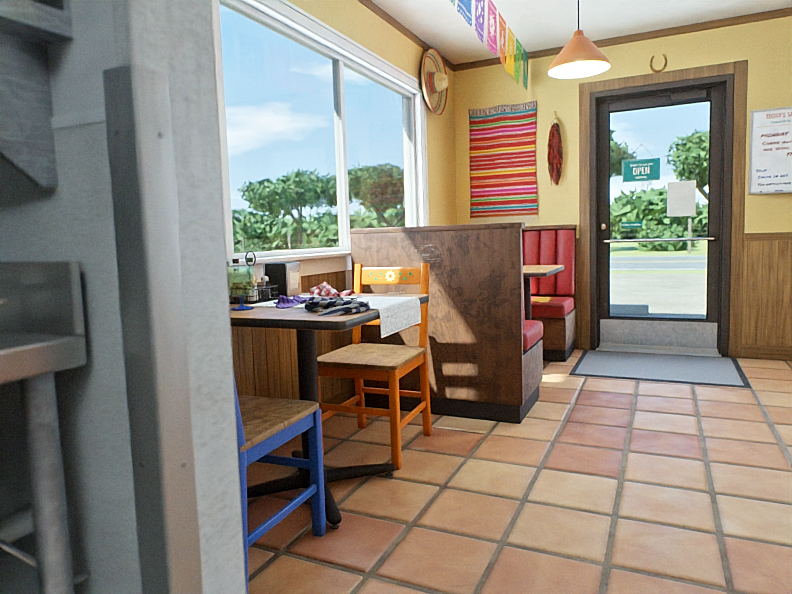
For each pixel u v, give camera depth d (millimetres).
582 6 3797
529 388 3091
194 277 791
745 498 2077
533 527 1915
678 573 1633
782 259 4092
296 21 2860
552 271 3658
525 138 4787
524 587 1592
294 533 1928
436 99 4613
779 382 3565
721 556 1717
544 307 4240
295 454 2504
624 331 4694
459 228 2982
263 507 2122
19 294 789
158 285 730
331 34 3152
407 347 2763
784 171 4031
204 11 804
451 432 2863
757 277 4169
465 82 4977
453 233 3001
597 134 4608
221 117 2375
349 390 3380
